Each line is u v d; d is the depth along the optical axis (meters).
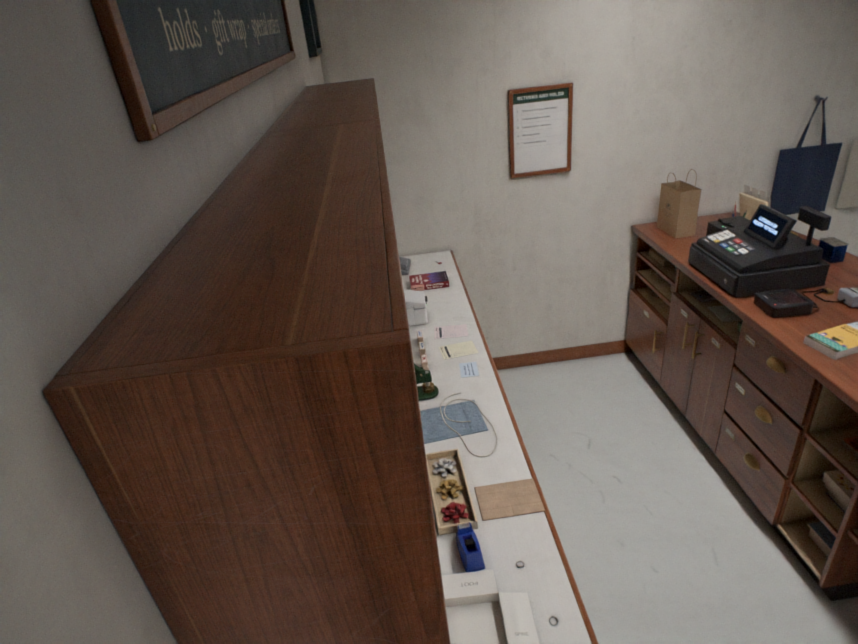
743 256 2.471
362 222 0.613
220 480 0.425
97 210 0.479
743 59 2.957
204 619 0.501
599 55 2.885
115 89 0.541
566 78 2.925
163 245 0.606
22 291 0.370
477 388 2.104
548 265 3.436
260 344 0.399
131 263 0.528
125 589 0.444
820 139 3.206
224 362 0.382
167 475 0.418
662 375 3.236
